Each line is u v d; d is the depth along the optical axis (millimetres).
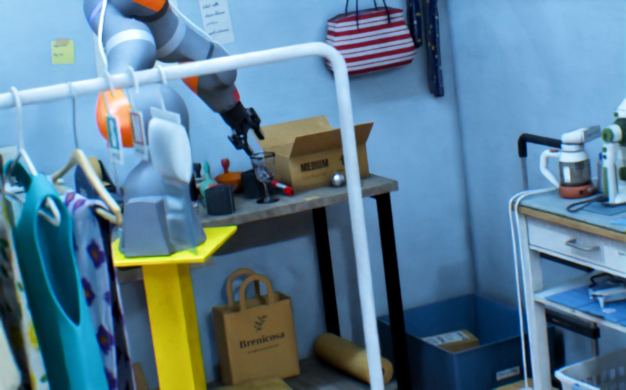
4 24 4863
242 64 2828
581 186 4275
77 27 4970
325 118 5147
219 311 5122
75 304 2634
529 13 5064
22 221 2585
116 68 4117
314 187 4829
